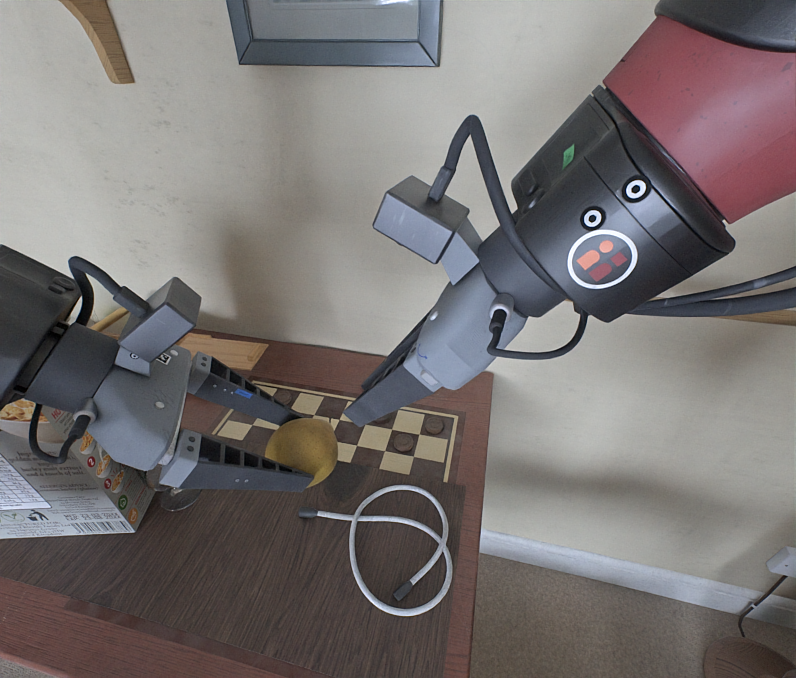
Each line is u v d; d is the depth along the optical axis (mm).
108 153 764
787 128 130
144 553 550
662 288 154
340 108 622
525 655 1070
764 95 127
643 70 147
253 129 673
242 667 451
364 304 833
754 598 1086
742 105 131
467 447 694
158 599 505
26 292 231
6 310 219
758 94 128
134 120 713
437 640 469
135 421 245
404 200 208
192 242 842
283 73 612
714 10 128
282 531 574
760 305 146
